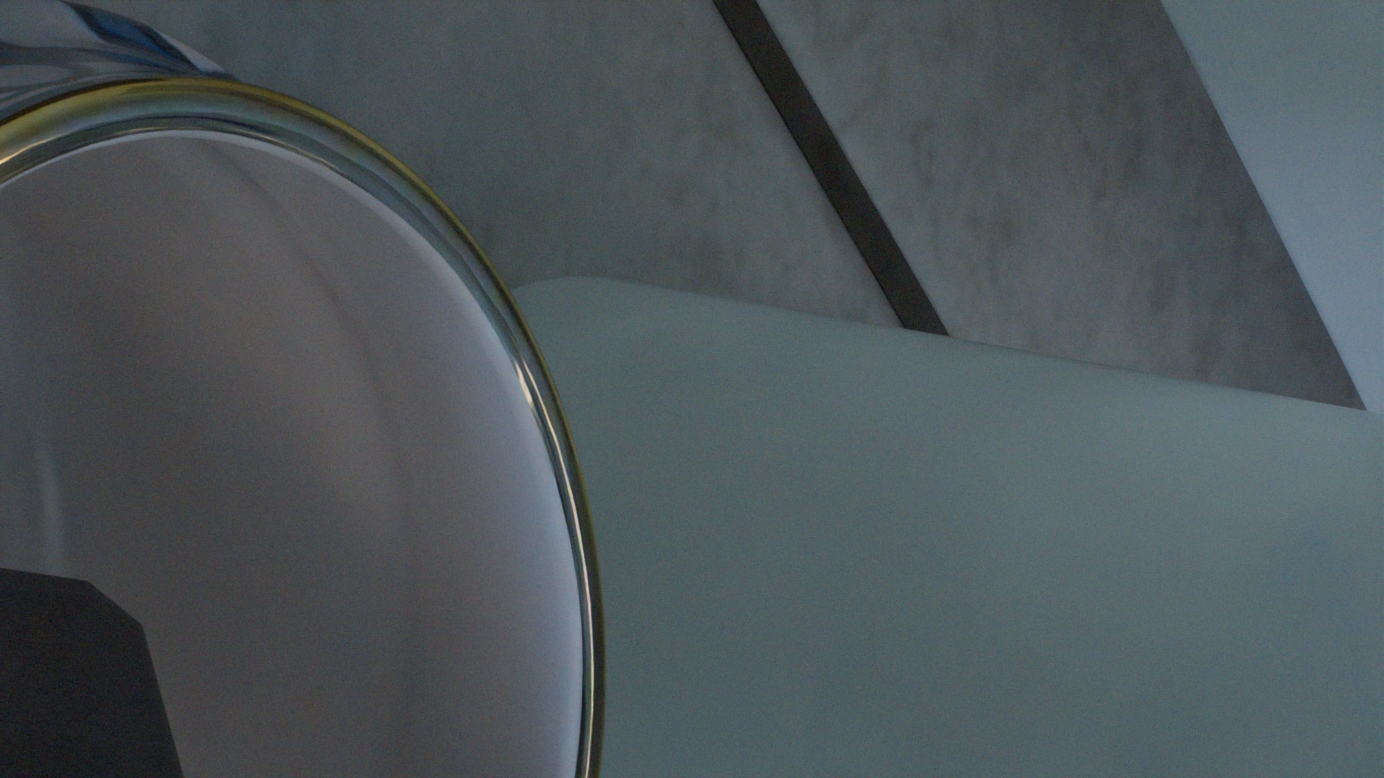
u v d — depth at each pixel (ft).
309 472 0.840
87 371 0.912
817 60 1.114
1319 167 1.094
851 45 1.121
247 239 0.806
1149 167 1.211
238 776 0.860
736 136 1.095
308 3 0.993
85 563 0.923
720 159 1.092
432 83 1.022
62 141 0.644
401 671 0.817
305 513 0.845
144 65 0.701
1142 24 1.203
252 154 0.700
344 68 1.003
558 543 0.728
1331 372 1.280
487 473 0.749
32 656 0.665
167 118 0.658
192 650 0.889
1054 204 1.184
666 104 1.077
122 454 0.914
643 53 1.070
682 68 1.079
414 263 0.712
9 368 0.909
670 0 1.074
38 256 0.894
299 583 0.851
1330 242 1.120
